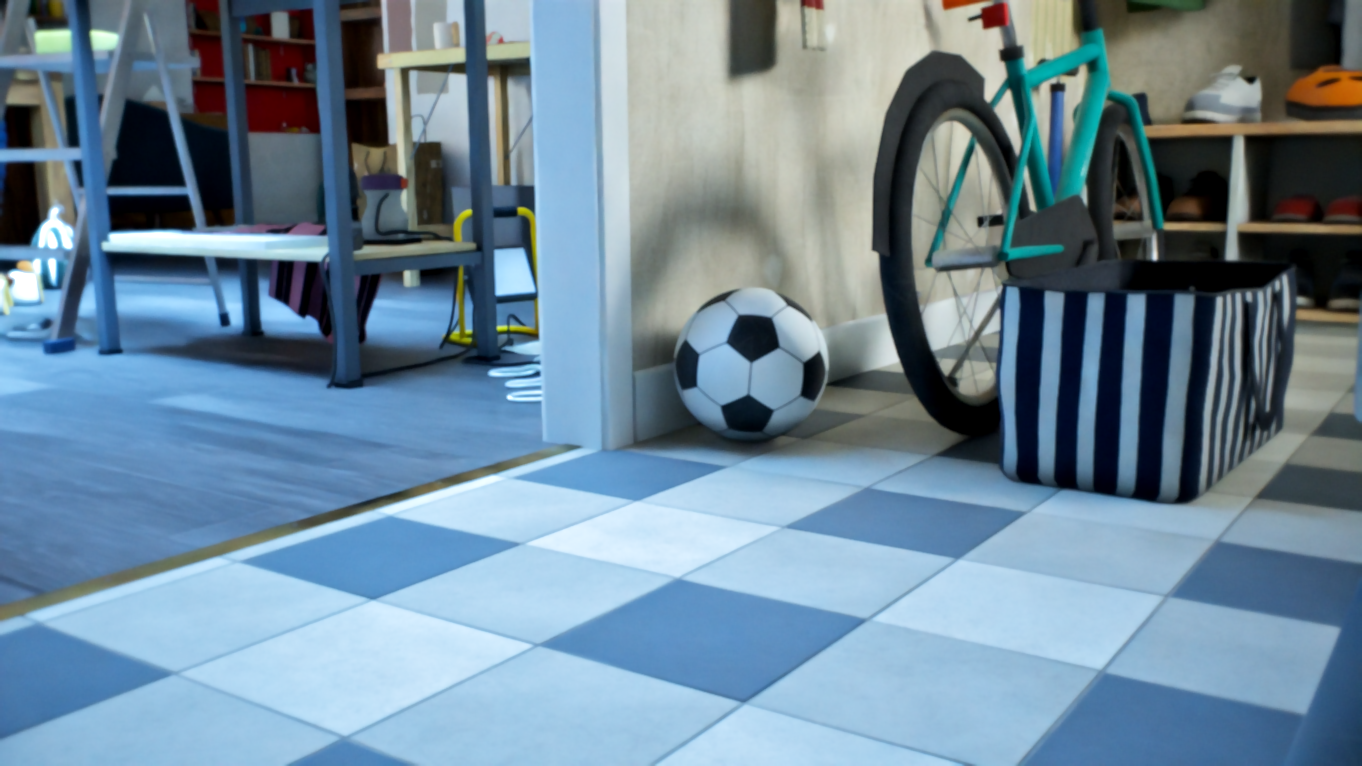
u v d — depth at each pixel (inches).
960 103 68.14
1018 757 31.93
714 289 74.95
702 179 72.81
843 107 86.37
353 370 87.01
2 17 260.11
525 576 46.50
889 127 61.92
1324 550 48.65
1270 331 63.40
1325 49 116.52
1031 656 38.60
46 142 175.27
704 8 71.38
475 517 54.45
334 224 84.93
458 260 94.80
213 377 92.28
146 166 230.62
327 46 82.69
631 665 38.08
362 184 94.74
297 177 333.45
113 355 103.92
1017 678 36.84
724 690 36.19
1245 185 112.30
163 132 230.70
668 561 48.11
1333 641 39.43
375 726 34.07
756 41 76.29
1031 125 73.66
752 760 31.91
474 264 97.47
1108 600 43.33
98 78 285.56
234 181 113.20
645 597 44.09
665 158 69.58
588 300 66.09
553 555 49.00
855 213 89.35
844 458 64.76
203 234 100.37
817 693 35.93
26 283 142.75
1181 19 124.35
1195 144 124.43
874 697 35.62
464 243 96.82
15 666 38.48
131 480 61.60
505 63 171.30
